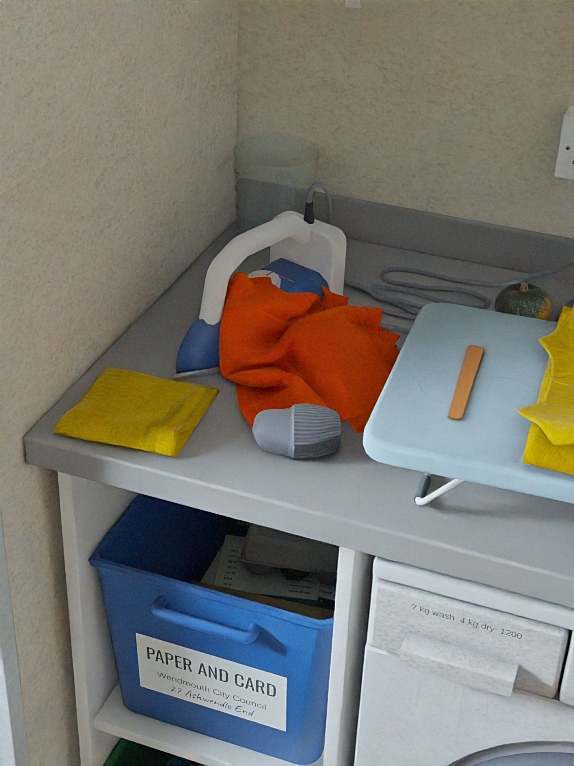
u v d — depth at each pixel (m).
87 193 1.386
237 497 1.293
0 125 1.186
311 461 1.339
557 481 1.169
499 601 1.250
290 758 1.575
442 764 1.400
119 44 1.381
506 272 1.729
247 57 1.728
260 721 1.553
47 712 1.594
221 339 1.448
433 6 1.601
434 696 1.351
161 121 1.531
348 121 1.723
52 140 1.286
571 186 1.657
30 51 1.208
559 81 1.592
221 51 1.663
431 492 1.300
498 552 1.223
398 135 1.707
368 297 1.654
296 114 1.745
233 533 1.847
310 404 1.345
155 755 1.869
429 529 1.249
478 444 1.212
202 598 1.461
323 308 1.535
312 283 1.560
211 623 1.449
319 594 1.746
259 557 1.739
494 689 1.274
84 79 1.323
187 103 1.594
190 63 1.575
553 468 1.167
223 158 1.755
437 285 1.690
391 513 1.268
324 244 1.550
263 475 1.315
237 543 1.829
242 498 1.291
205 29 1.597
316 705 1.505
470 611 1.268
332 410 1.335
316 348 1.431
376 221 1.769
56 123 1.287
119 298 1.527
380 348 1.504
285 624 1.435
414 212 1.743
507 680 1.262
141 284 1.581
